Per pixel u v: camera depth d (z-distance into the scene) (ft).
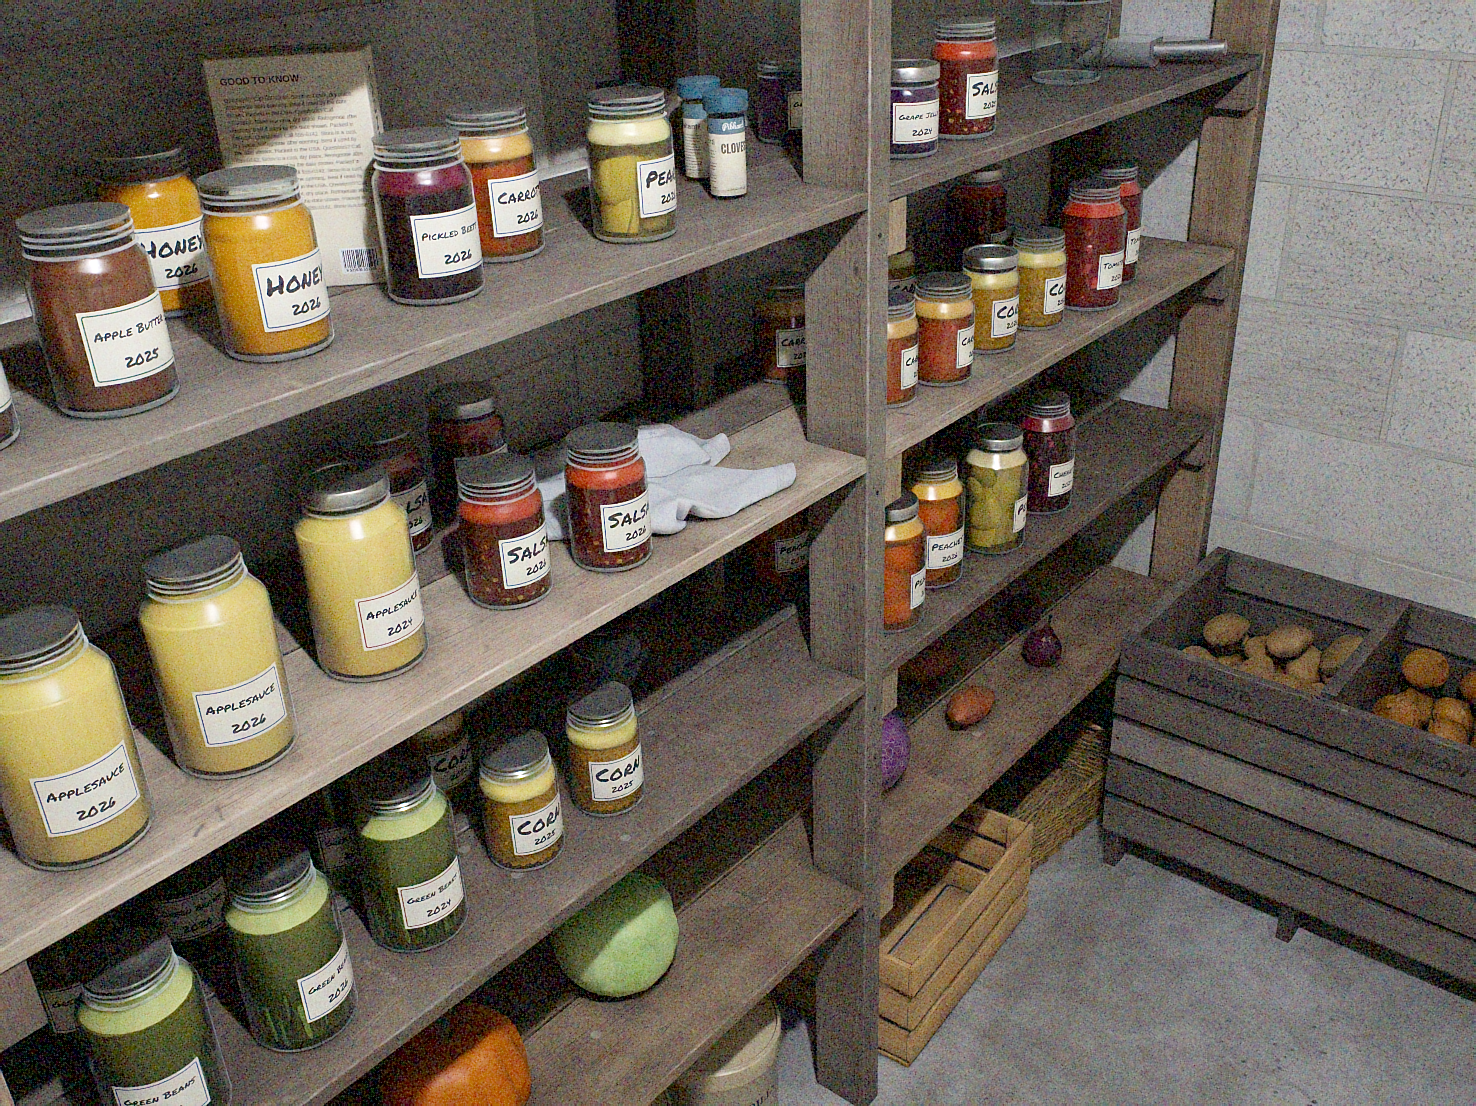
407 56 4.503
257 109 3.684
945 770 6.905
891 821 6.568
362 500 3.690
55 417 3.091
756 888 6.189
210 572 3.307
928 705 7.417
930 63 5.063
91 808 3.168
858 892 6.140
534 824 4.563
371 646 3.837
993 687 7.547
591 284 3.849
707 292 5.500
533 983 5.727
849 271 4.875
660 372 5.700
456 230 3.649
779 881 6.224
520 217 4.019
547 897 4.540
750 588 6.333
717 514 4.701
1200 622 8.243
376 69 4.429
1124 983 7.448
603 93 4.109
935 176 4.989
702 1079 6.185
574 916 5.490
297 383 3.228
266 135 3.717
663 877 6.277
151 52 3.867
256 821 3.441
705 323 5.542
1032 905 8.008
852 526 5.331
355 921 4.473
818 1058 6.843
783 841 6.468
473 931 4.411
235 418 3.088
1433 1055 6.943
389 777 4.198
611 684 4.879
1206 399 7.893
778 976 5.736
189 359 3.409
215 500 4.413
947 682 7.608
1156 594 8.377
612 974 5.435
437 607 4.272
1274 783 7.250
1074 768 9.143
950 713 7.086
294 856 3.889
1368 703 7.530
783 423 5.485
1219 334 7.696
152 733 3.719
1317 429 7.752
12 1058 4.016
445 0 4.555
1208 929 7.783
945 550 6.166
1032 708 7.356
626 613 5.645
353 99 3.700
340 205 3.822
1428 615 7.666
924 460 6.130
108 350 2.988
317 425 4.626
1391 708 7.124
